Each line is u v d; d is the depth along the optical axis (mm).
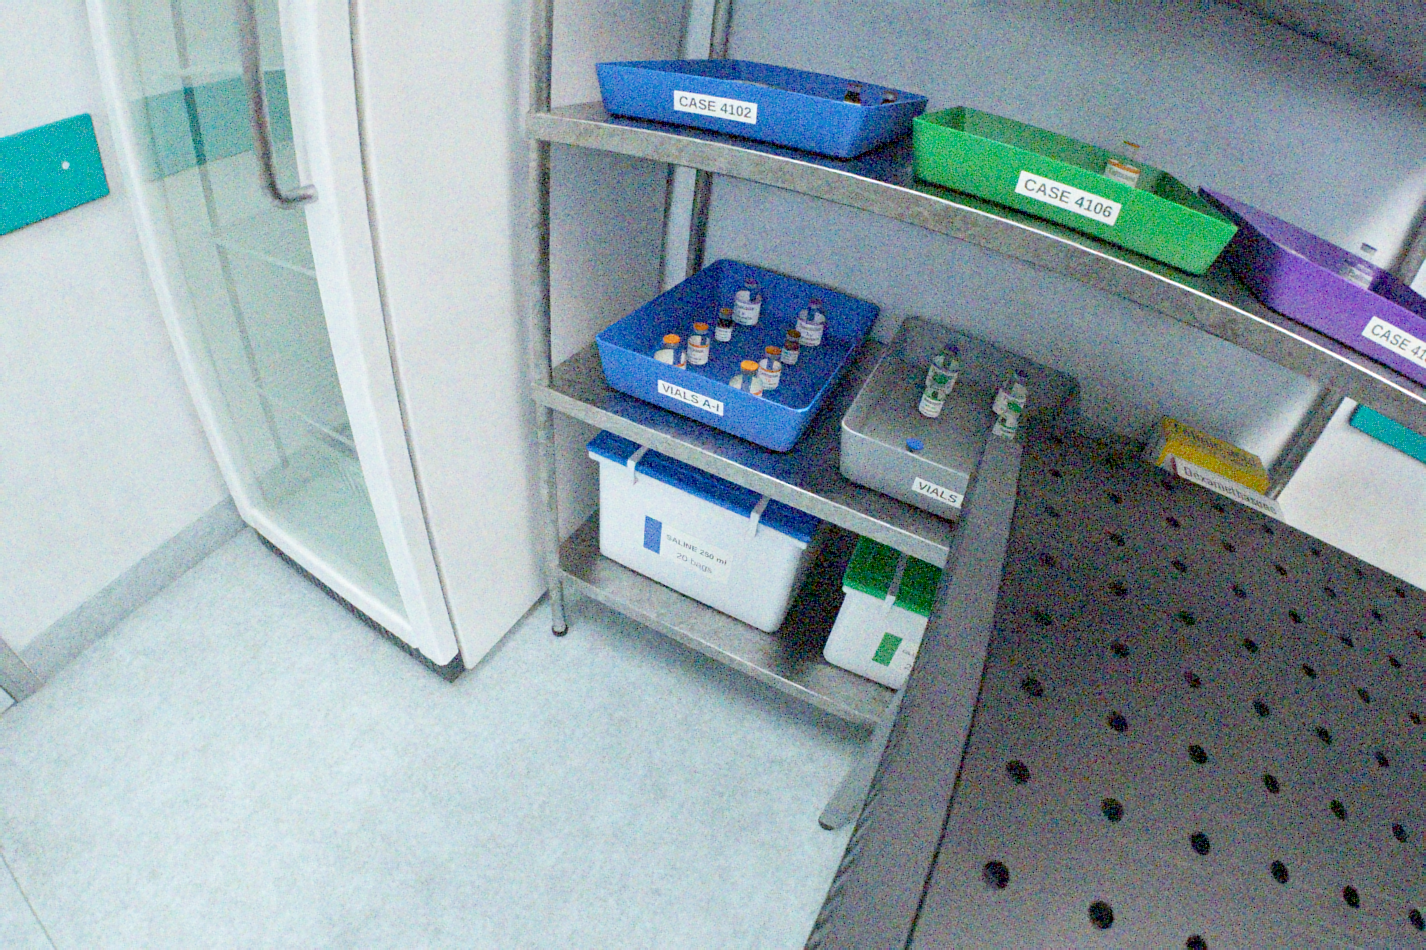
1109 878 214
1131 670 301
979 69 767
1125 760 258
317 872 780
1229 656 311
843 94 829
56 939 581
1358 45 449
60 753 797
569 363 894
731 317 958
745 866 889
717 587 996
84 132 685
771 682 954
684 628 994
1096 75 697
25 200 644
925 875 219
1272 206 662
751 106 558
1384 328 380
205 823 790
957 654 307
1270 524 421
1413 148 518
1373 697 287
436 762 957
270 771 884
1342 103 545
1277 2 452
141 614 1055
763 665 954
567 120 610
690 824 935
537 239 715
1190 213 426
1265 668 305
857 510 715
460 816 894
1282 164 628
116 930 625
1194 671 302
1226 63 603
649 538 1008
